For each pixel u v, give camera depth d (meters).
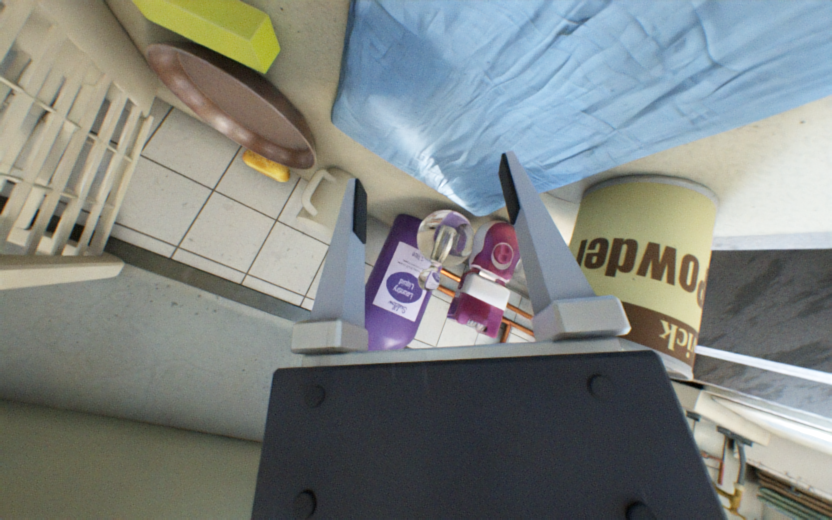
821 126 0.122
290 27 0.189
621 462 0.065
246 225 0.474
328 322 0.101
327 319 0.103
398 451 0.075
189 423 0.437
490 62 0.146
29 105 0.211
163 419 0.424
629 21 0.110
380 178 0.364
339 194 0.503
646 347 0.152
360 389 0.084
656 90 0.127
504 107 0.170
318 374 0.088
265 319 0.489
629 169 0.186
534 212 0.110
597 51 0.123
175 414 0.430
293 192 0.509
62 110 0.237
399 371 0.083
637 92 0.131
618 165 0.177
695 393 0.937
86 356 0.389
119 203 0.354
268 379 0.488
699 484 0.061
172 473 0.351
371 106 0.210
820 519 1.193
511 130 0.187
